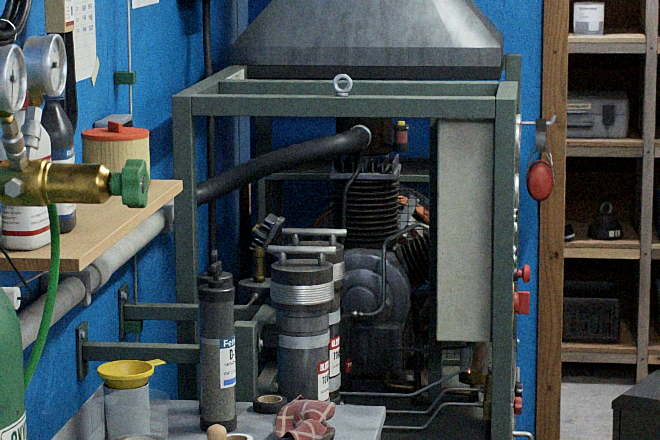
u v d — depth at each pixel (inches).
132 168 68.07
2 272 101.97
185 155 130.73
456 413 144.74
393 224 151.59
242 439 107.63
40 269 88.27
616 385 239.89
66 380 116.42
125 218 99.18
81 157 119.26
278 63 154.37
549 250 175.19
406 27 152.77
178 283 132.71
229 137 176.74
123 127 112.46
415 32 152.63
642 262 236.11
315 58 153.86
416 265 150.77
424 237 151.52
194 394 134.25
